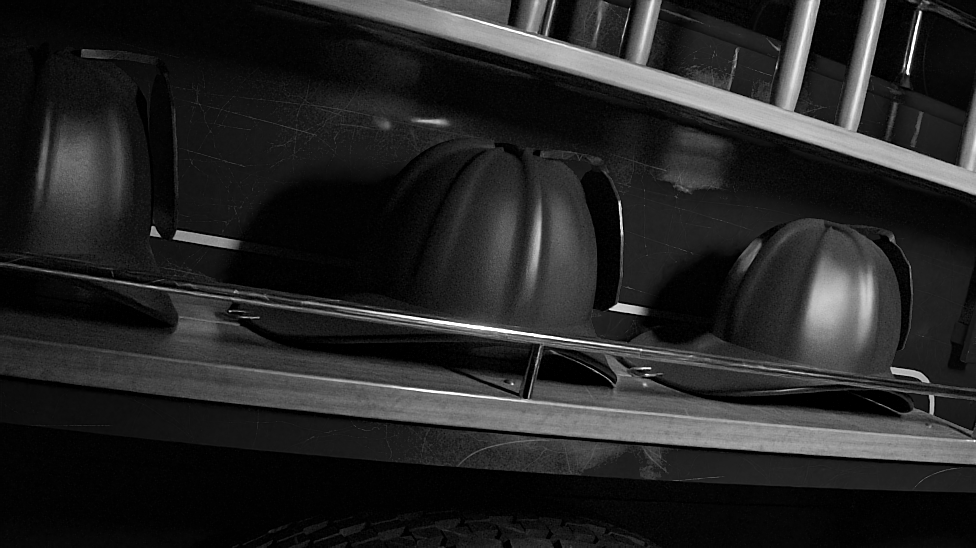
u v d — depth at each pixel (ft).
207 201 3.794
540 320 3.484
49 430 3.693
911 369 5.537
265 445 2.985
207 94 3.720
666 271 4.709
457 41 3.279
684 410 3.647
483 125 4.201
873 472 4.089
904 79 5.102
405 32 3.315
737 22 55.675
